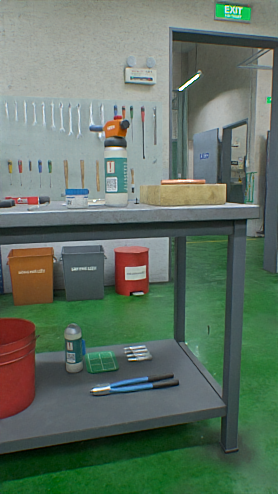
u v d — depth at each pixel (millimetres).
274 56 3499
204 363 1844
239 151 7758
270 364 1823
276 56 3468
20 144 2940
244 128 7697
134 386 1280
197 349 2003
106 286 3283
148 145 3153
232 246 1104
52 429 1090
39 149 2981
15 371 1133
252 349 1993
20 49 2823
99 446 1261
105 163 1036
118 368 1449
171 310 2634
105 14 2923
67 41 2892
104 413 1165
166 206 1065
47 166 2988
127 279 2975
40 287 2781
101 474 1137
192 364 1479
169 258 3405
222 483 1098
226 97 6936
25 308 2709
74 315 2553
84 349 1568
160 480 1112
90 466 1171
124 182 1041
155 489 1079
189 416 1170
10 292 3121
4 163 2907
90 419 1135
